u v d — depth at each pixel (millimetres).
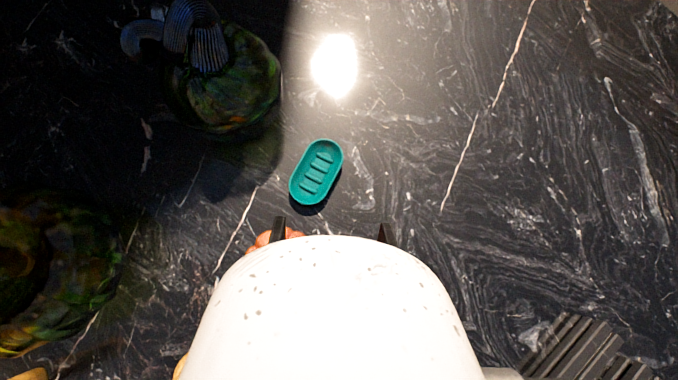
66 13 414
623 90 443
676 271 395
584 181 412
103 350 338
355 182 392
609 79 445
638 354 372
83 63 401
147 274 356
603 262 391
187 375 63
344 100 413
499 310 372
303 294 70
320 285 72
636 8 473
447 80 429
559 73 442
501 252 386
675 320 382
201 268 361
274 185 385
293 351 58
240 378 55
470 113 421
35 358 332
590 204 406
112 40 410
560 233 395
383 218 385
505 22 453
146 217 368
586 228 399
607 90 441
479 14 453
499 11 457
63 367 332
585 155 419
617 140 427
